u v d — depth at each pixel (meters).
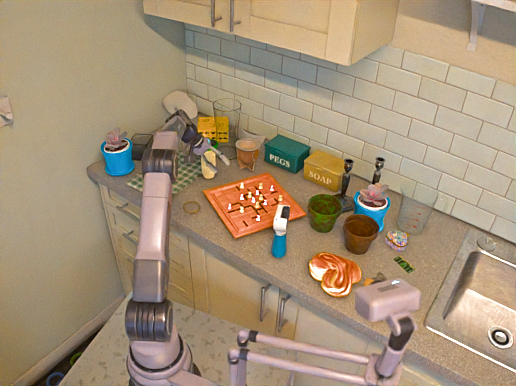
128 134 1.840
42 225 1.629
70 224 1.753
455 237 1.460
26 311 1.705
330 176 1.606
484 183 1.407
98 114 1.662
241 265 1.368
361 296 0.685
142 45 1.705
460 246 1.421
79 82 1.527
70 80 1.490
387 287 0.693
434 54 1.310
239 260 1.361
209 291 1.669
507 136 1.284
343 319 1.207
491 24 1.161
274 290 1.401
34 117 1.425
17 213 1.509
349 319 1.192
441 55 1.298
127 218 1.762
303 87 1.655
